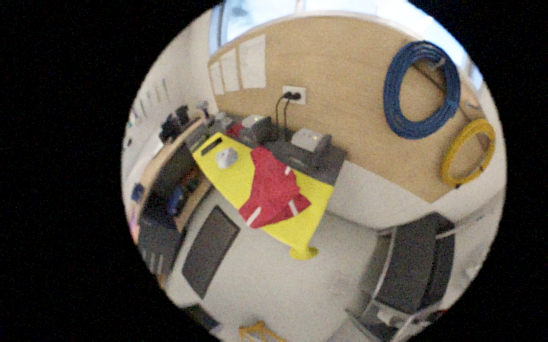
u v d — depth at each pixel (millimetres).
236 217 1018
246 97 501
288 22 132
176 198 592
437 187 343
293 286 677
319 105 401
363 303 521
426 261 265
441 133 206
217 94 556
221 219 954
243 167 391
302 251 255
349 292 645
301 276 760
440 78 84
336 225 1128
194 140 461
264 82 391
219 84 465
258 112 562
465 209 230
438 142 234
